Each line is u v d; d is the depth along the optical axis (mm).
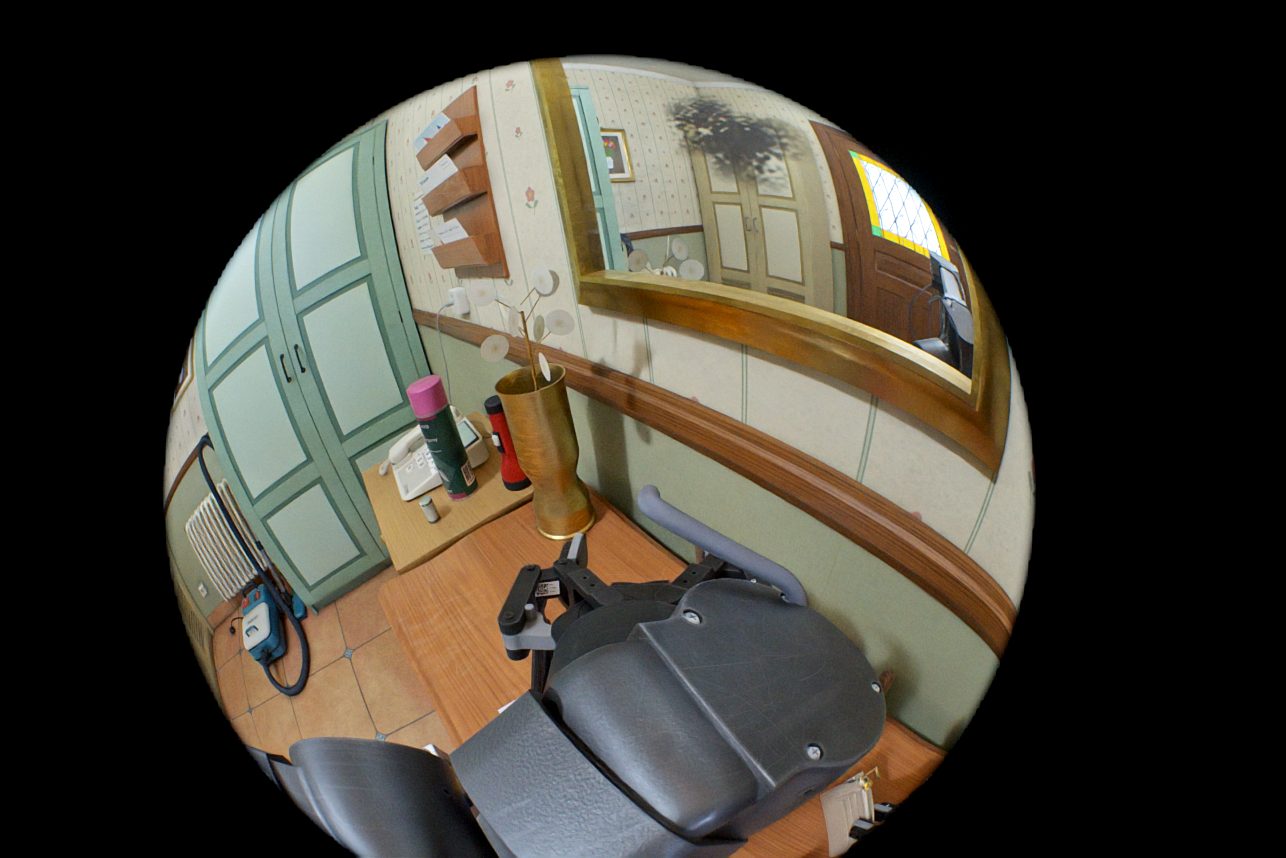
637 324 454
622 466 647
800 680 67
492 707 423
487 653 482
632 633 69
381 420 1450
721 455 430
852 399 280
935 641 270
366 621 1537
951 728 227
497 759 52
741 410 394
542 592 245
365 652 1409
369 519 1575
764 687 62
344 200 885
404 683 1295
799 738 51
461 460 756
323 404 1255
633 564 562
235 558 1451
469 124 412
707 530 90
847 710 61
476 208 581
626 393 517
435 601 556
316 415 1252
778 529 427
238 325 832
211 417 886
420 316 1218
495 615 527
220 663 1238
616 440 624
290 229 786
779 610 90
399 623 531
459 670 465
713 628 74
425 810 61
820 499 341
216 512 1293
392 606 556
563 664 145
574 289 513
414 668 486
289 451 1227
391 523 774
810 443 340
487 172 500
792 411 341
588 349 562
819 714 58
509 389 536
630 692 56
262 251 730
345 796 50
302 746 58
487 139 443
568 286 520
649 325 439
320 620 1551
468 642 498
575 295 518
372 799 54
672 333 417
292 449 1234
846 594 374
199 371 733
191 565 1244
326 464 1357
